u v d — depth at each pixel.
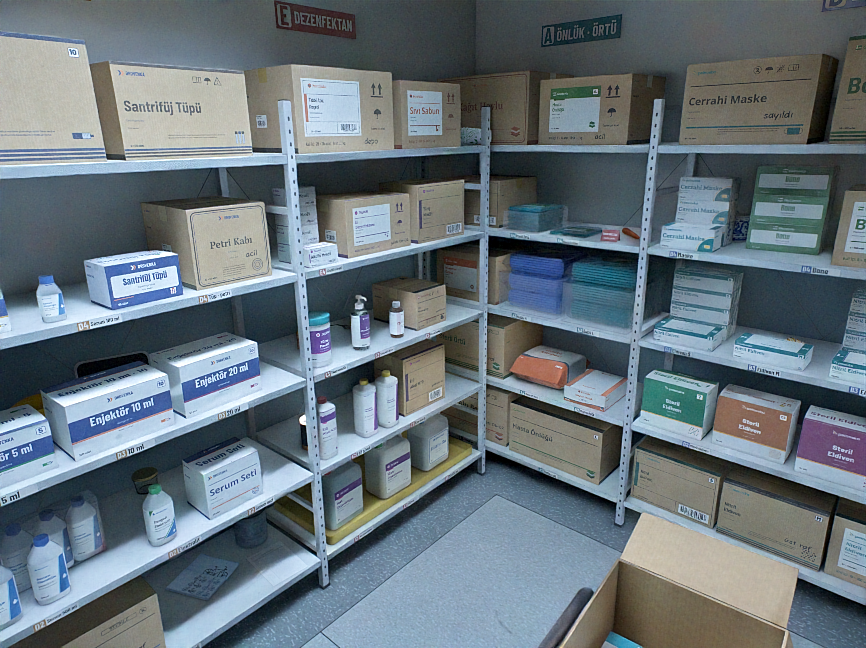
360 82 2.092
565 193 3.002
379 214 2.279
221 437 2.421
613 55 2.691
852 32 2.138
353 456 2.348
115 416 1.648
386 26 2.669
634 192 2.771
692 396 2.381
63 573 1.640
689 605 1.035
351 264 2.230
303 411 2.722
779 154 2.363
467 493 2.967
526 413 2.958
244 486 2.031
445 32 2.958
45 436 1.532
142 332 2.098
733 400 2.291
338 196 2.309
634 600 1.100
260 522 2.390
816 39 2.207
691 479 2.478
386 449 2.644
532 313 2.801
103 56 1.854
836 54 2.180
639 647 1.038
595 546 2.584
